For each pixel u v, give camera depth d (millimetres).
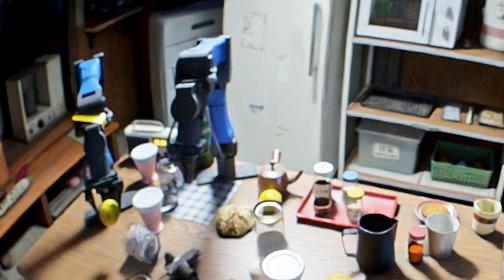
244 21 1918
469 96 2754
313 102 2140
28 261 812
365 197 1336
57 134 2008
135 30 2547
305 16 1903
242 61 2035
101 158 782
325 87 2131
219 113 1100
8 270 1443
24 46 2602
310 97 2126
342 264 1111
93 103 736
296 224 1194
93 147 716
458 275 1157
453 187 2609
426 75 2701
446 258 1199
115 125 2257
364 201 1320
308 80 2078
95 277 867
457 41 2316
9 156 1721
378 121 2597
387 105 2448
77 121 721
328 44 2009
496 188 2680
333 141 2469
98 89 763
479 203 1297
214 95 1048
